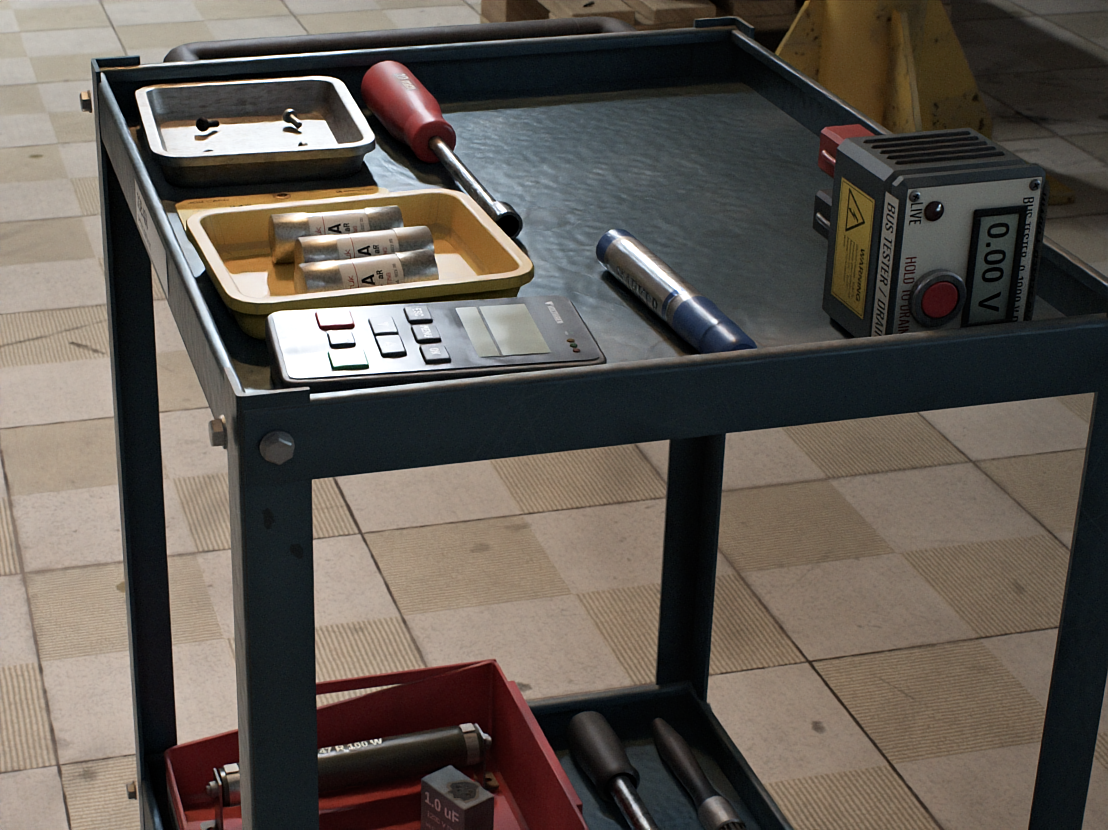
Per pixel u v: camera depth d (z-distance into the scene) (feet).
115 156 3.566
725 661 5.788
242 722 2.750
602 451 6.950
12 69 10.938
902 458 6.908
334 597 6.095
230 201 3.433
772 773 5.314
